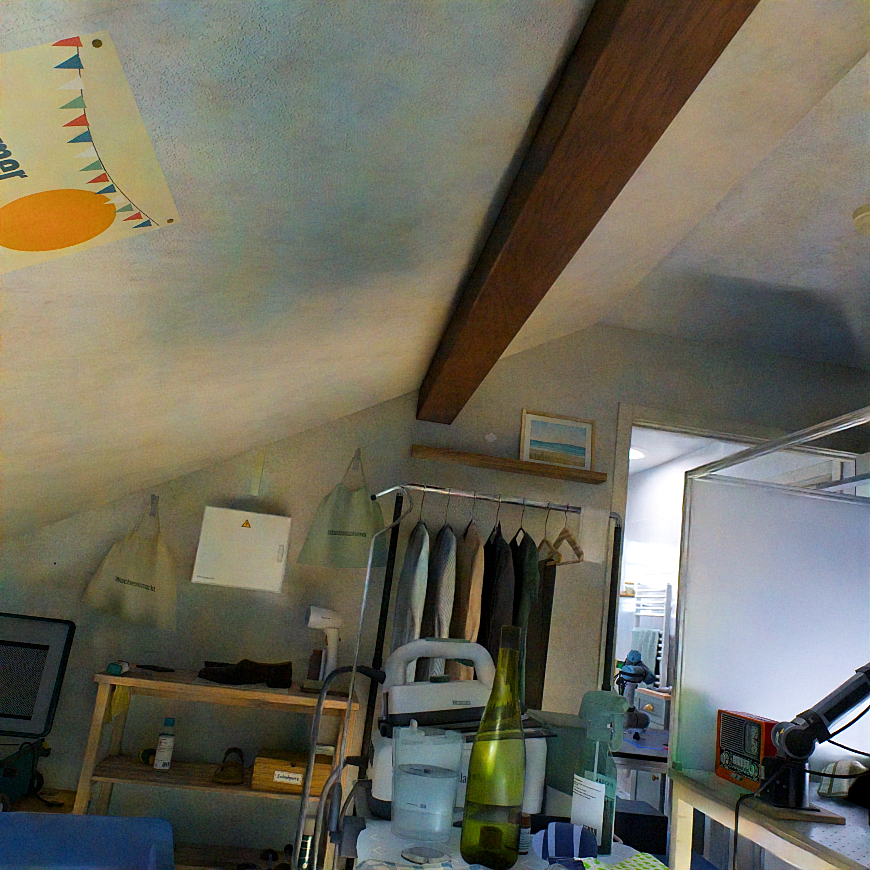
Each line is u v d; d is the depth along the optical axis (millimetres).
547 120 1295
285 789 2444
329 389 2538
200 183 1122
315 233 1420
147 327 1521
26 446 1903
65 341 1437
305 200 1289
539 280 1682
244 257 1399
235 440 2696
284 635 2834
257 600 2845
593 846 1022
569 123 1146
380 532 1206
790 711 2026
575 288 2550
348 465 2989
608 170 1250
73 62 814
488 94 1200
